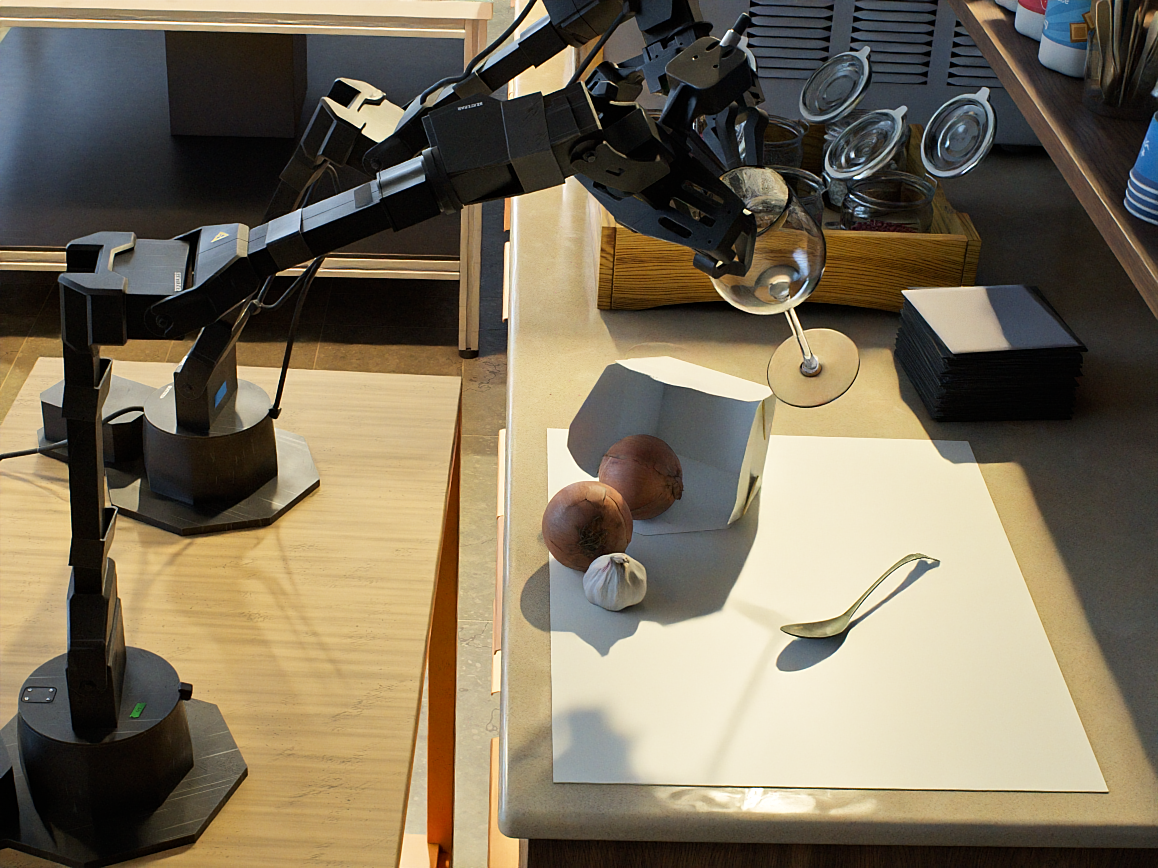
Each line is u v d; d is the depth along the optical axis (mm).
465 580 3140
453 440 1941
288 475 1846
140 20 3451
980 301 1854
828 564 1571
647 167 1250
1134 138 1631
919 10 2314
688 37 1506
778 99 2372
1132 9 1736
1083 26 1738
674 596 1519
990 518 1648
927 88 2369
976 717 1399
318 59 4712
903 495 1674
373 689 1571
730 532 1607
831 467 1711
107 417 1800
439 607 2179
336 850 1399
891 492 1678
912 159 2224
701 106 1289
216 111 4189
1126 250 1436
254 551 1742
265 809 1435
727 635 1476
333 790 1458
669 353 1896
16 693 1541
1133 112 1692
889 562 1578
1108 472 1730
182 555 1731
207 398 1756
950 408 1791
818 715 1393
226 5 3427
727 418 1680
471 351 3827
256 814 1429
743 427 1675
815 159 2249
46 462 1861
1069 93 1728
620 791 1309
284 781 1464
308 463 1868
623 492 1576
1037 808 1313
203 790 1436
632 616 1492
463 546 3229
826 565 1570
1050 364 1781
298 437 1911
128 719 1393
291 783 1462
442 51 4812
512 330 1926
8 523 1762
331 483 1854
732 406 1675
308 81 4565
